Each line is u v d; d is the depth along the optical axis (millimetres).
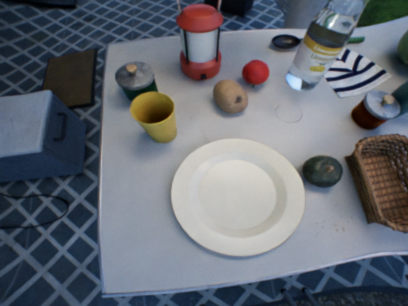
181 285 369
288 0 1857
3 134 842
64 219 1082
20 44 1614
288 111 514
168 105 423
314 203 427
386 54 601
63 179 1169
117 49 599
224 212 416
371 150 449
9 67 1516
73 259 1002
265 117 508
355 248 390
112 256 388
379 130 495
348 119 506
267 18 1721
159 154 469
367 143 422
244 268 381
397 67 580
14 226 1061
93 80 1440
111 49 599
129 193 435
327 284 957
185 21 407
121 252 391
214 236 388
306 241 399
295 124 500
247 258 388
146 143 480
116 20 1720
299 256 388
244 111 514
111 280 370
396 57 595
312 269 376
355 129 495
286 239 382
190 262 385
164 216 417
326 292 943
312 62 443
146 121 455
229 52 591
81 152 1185
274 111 514
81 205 1113
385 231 402
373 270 981
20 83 1455
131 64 451
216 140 483
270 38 616
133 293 361
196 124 500
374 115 437
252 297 943
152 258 388
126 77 461
